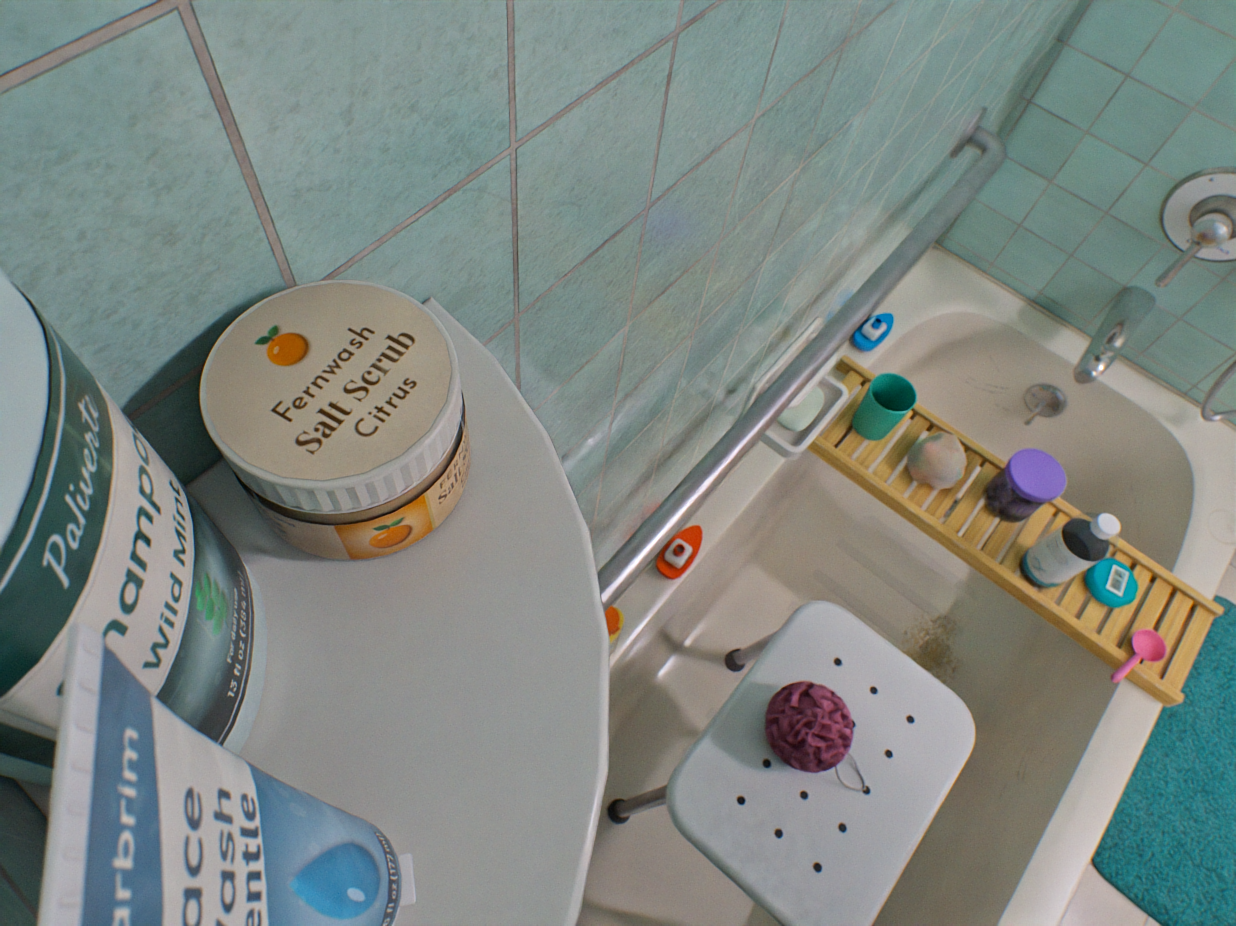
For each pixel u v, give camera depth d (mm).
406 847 244
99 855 105
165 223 223
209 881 138
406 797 250
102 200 204
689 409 874
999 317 1643
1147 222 1414
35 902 196
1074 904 1496
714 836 1044
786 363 1141
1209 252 1372
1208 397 1450
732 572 1654
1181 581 1347
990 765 1464
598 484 765
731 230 613
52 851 95
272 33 213
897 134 849
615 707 1473
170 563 190
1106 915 1492
